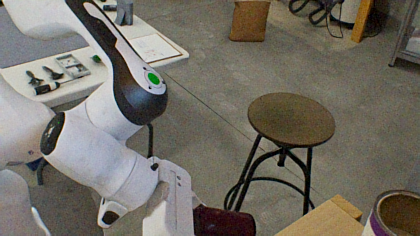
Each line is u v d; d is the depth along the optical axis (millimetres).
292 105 1941
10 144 864
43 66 2045
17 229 971
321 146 3038
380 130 3249
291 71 3748
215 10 4496
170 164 911
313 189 2724
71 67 2064
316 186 2740
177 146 2883
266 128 1794
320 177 2804
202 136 2985
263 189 2673
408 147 3131
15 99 892
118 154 770
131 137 2902
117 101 767
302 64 3857
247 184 1929
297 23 4469
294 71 3753
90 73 2043
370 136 3181
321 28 4440
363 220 2570
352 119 3316
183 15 4334
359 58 4049
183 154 2832
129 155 785
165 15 4293
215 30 4166
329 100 3476
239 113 3224
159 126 3017
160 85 792
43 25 831
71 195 1259
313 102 1969
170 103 3227
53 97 1889
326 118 1889
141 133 2943
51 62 2086
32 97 1871
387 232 1047
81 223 1189
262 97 1956
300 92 3519
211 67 3662
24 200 960
